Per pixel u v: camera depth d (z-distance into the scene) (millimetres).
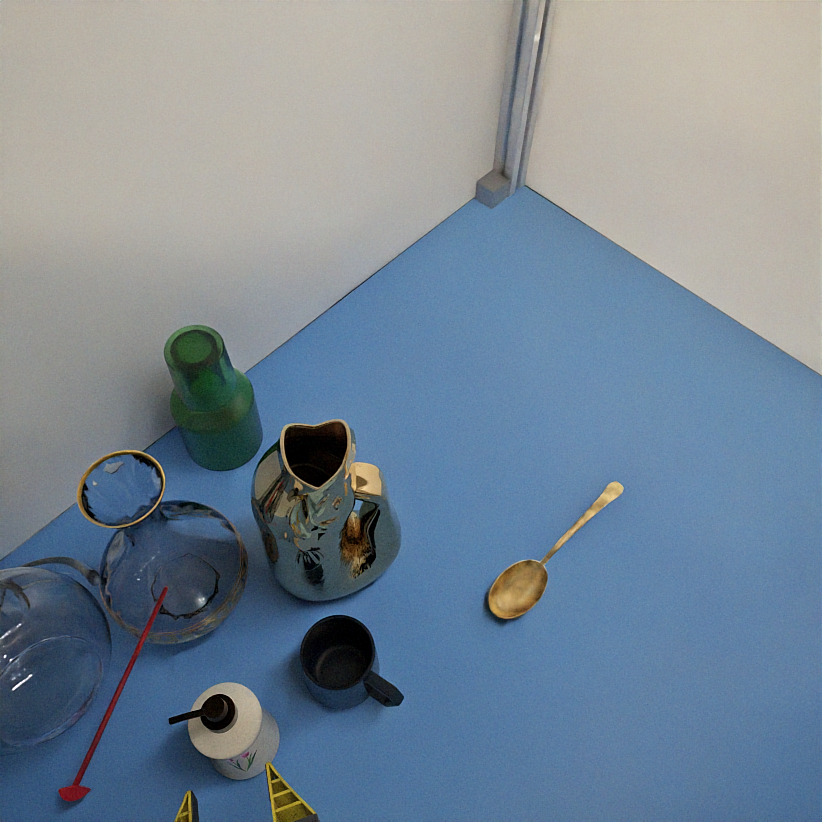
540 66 1108
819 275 1016
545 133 1198
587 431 1061
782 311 1093
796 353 1121
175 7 681
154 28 678
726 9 889
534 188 1290
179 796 827
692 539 984
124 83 689
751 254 1070
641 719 873
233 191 869
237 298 988
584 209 1239
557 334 1144
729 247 1089
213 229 882
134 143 735
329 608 932
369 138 989
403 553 969
